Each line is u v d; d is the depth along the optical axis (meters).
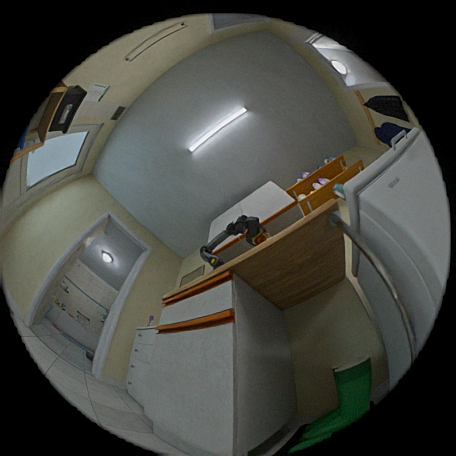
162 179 1.721
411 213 0.091
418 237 0.067
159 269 2.005
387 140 0.469
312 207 1.117
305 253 0.497
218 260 0.755
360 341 0.322
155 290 1.738
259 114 1.209
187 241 2.354
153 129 1.288
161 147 1.453
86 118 0.548
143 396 0.391
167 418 0.142
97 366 0.513
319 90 0.801
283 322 0.713
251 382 0.251
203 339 0.385
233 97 1.081
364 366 0.131
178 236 2.294
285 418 0.160
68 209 1.009
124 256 2.635
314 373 0.374
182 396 0.227
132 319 1.219
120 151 1.398
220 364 0.282
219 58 0.662
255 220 0.722
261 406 0.188
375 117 0.435
